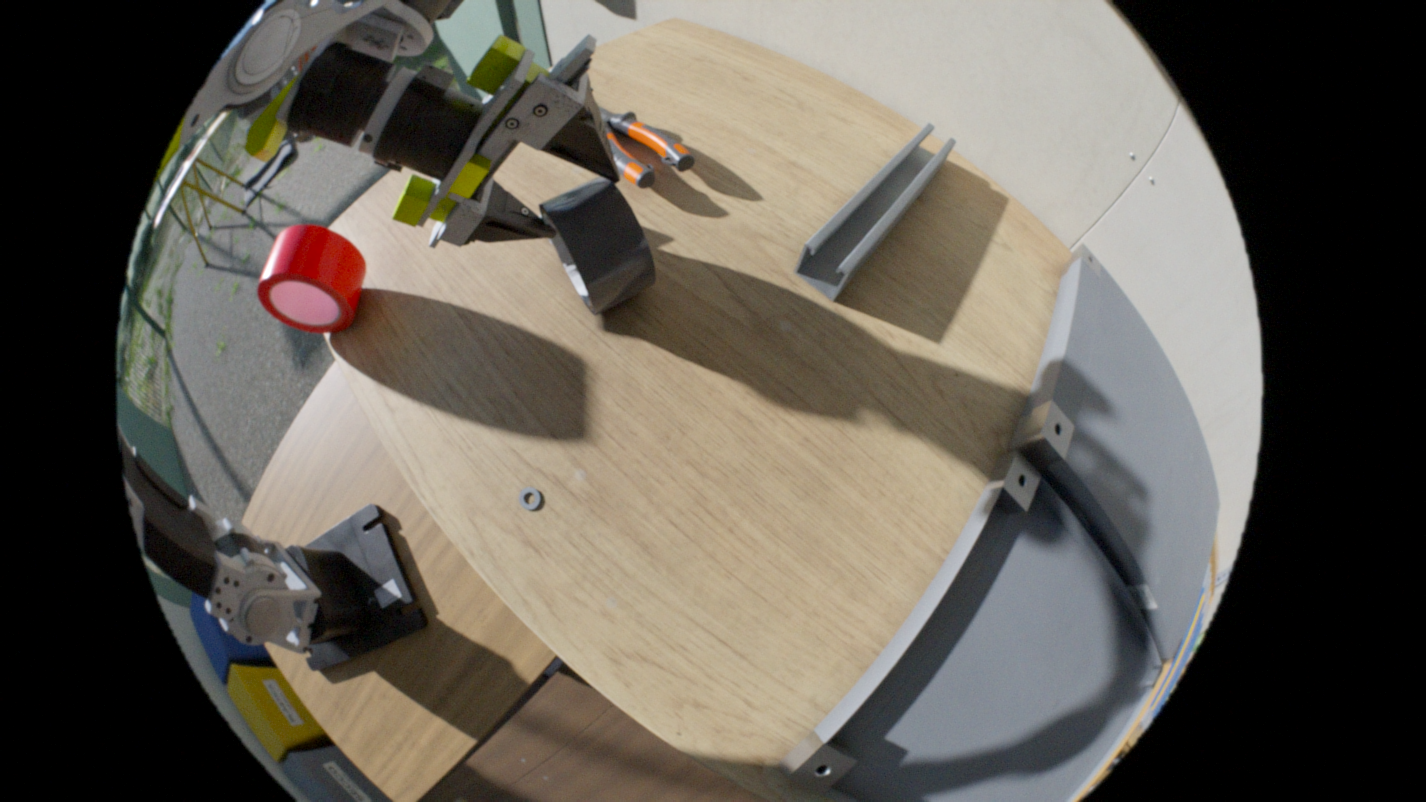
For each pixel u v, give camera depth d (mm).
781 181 388
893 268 356
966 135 415
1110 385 269
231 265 1356
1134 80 137
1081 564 257
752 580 265
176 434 984
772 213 371
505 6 734
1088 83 211
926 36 338
